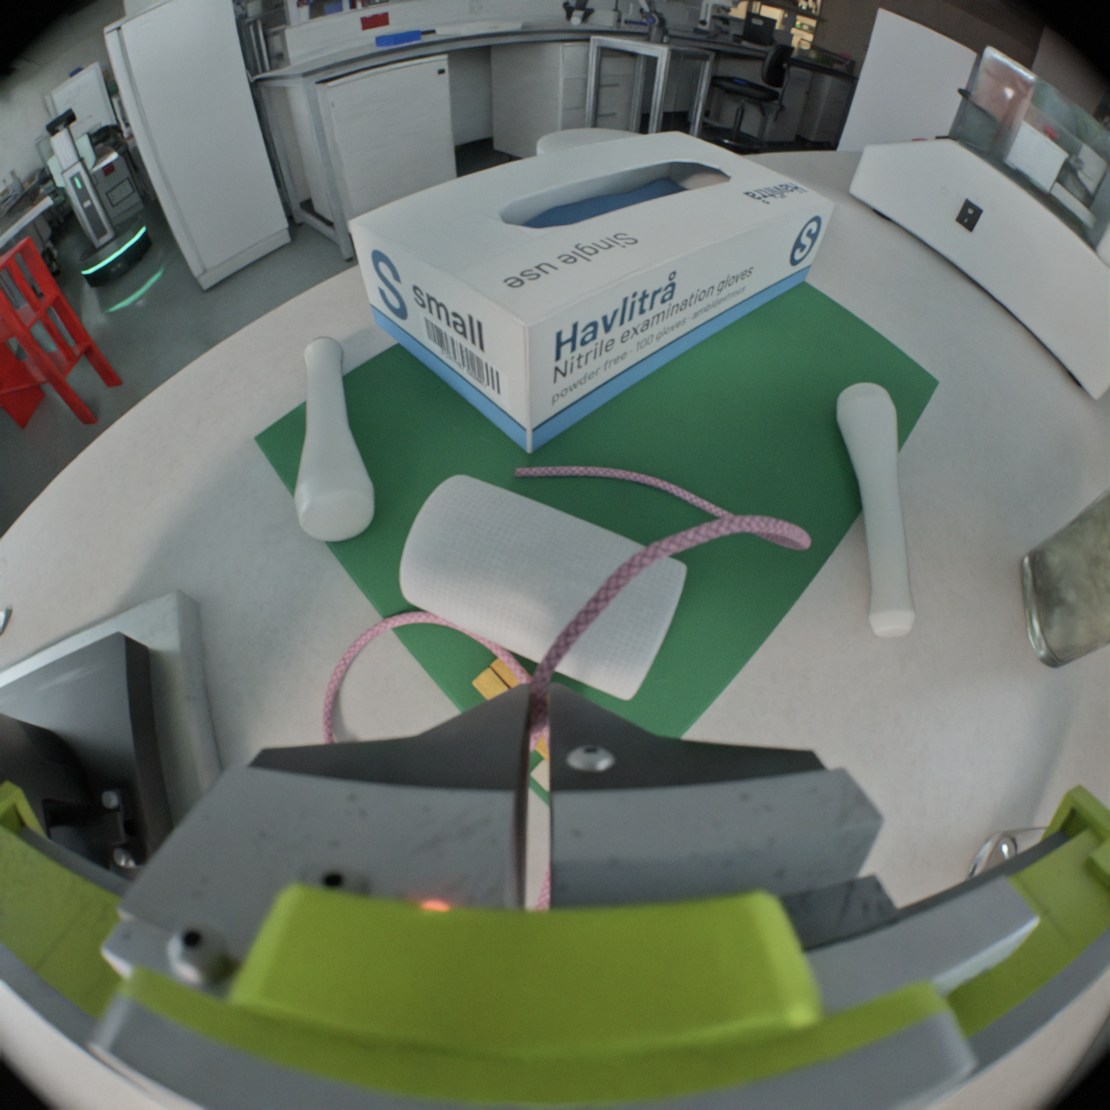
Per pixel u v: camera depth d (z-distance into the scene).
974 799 0.145
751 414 0.217
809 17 2.066
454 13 1.402
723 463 0.204
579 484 0.197
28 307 0.977
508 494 0.148
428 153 1.555
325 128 1.264
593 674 0.135
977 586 0.188
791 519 0.193
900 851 0.139
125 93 0.709
